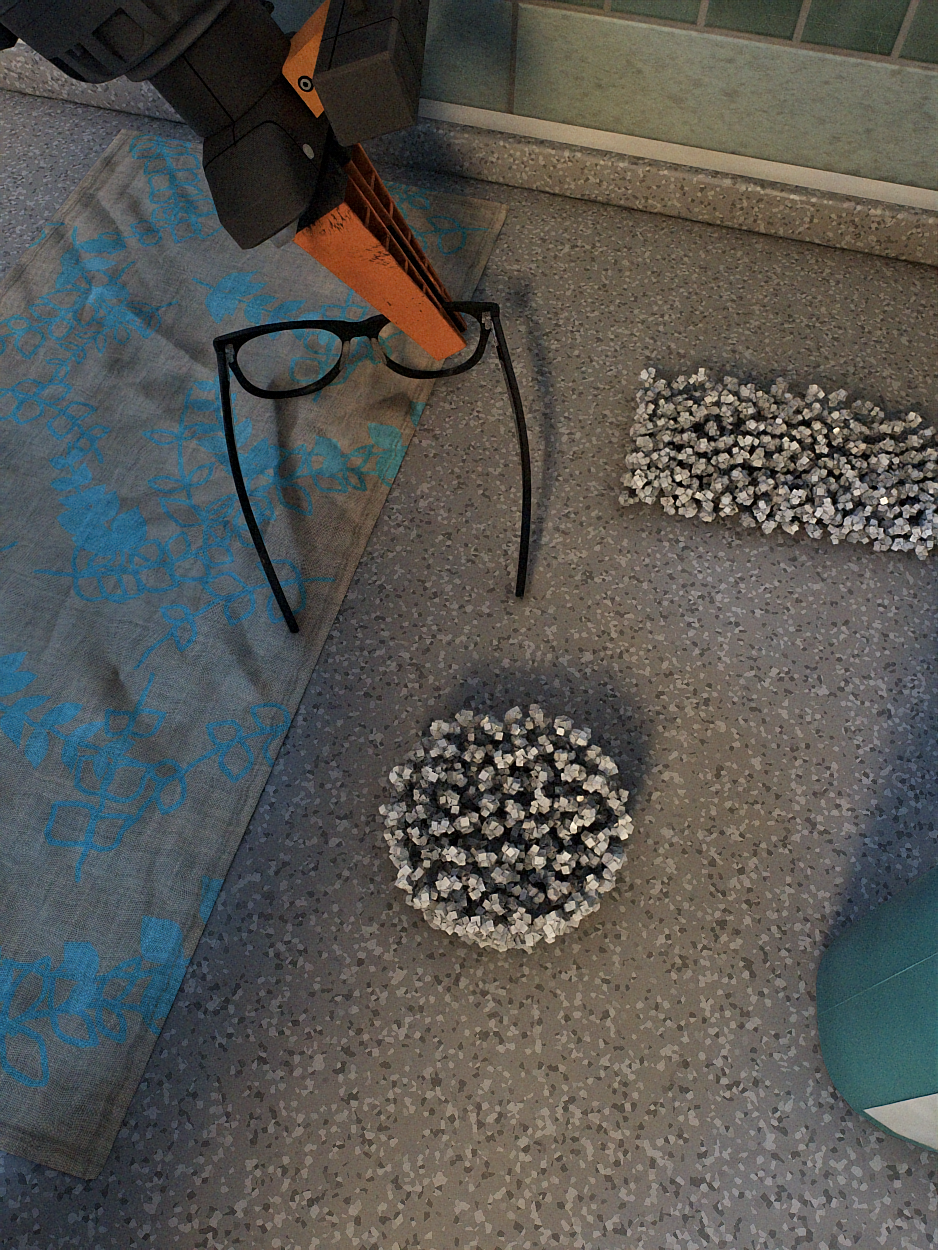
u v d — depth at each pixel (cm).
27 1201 32.1
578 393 51.0
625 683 42.3
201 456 48.3
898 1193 32.5
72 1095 33.6
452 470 48.2
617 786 39.8
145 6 32.5
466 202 58.8
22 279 54.8
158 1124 33.3
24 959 35.9
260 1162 32.7
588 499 47.4
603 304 54.5
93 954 36.0
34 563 44.9
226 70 36.3
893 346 53.2
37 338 52.4
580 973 36.0
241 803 39.1
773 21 49.5
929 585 45.1
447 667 42.5
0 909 36.8
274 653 42.7
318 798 39.4
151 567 44.9
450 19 54.0
